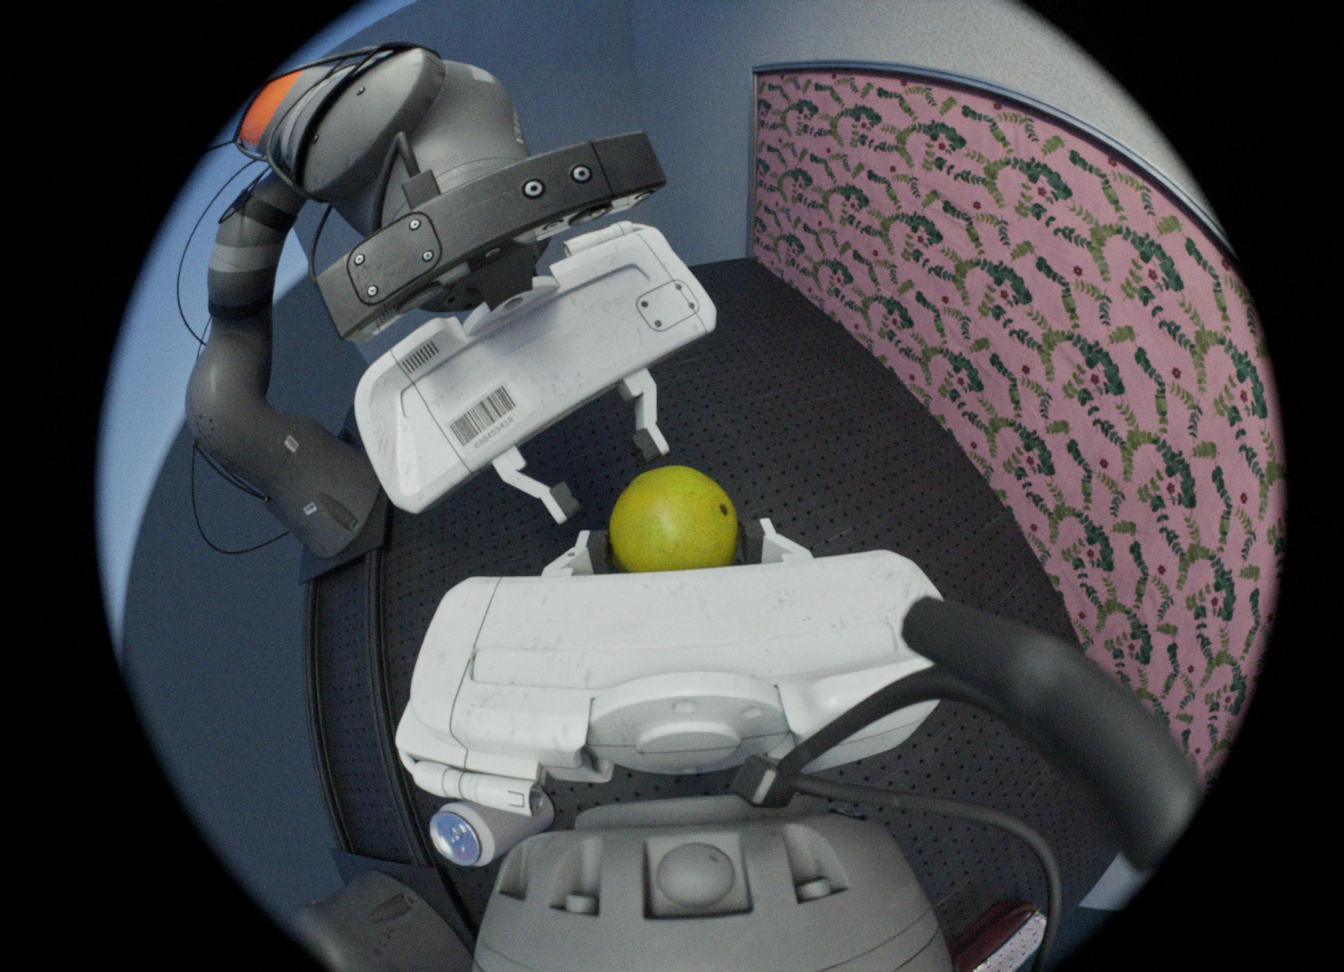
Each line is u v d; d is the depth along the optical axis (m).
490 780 0.075
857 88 0.322
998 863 0.191
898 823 0.275
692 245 1.701
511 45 0.729
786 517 0.508
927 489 0.521
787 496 0.526
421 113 0.068
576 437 0.606
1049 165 0.153
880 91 0.292
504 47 0.723
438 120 0.079
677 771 0.108
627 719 0.085
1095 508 0.307
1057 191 0.171
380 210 0.068
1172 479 0.161
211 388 0.154
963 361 0.488
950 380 0.533
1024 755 0.280
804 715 0.082
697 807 0.055
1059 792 0.220
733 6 0.372
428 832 0.265
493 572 0.480
